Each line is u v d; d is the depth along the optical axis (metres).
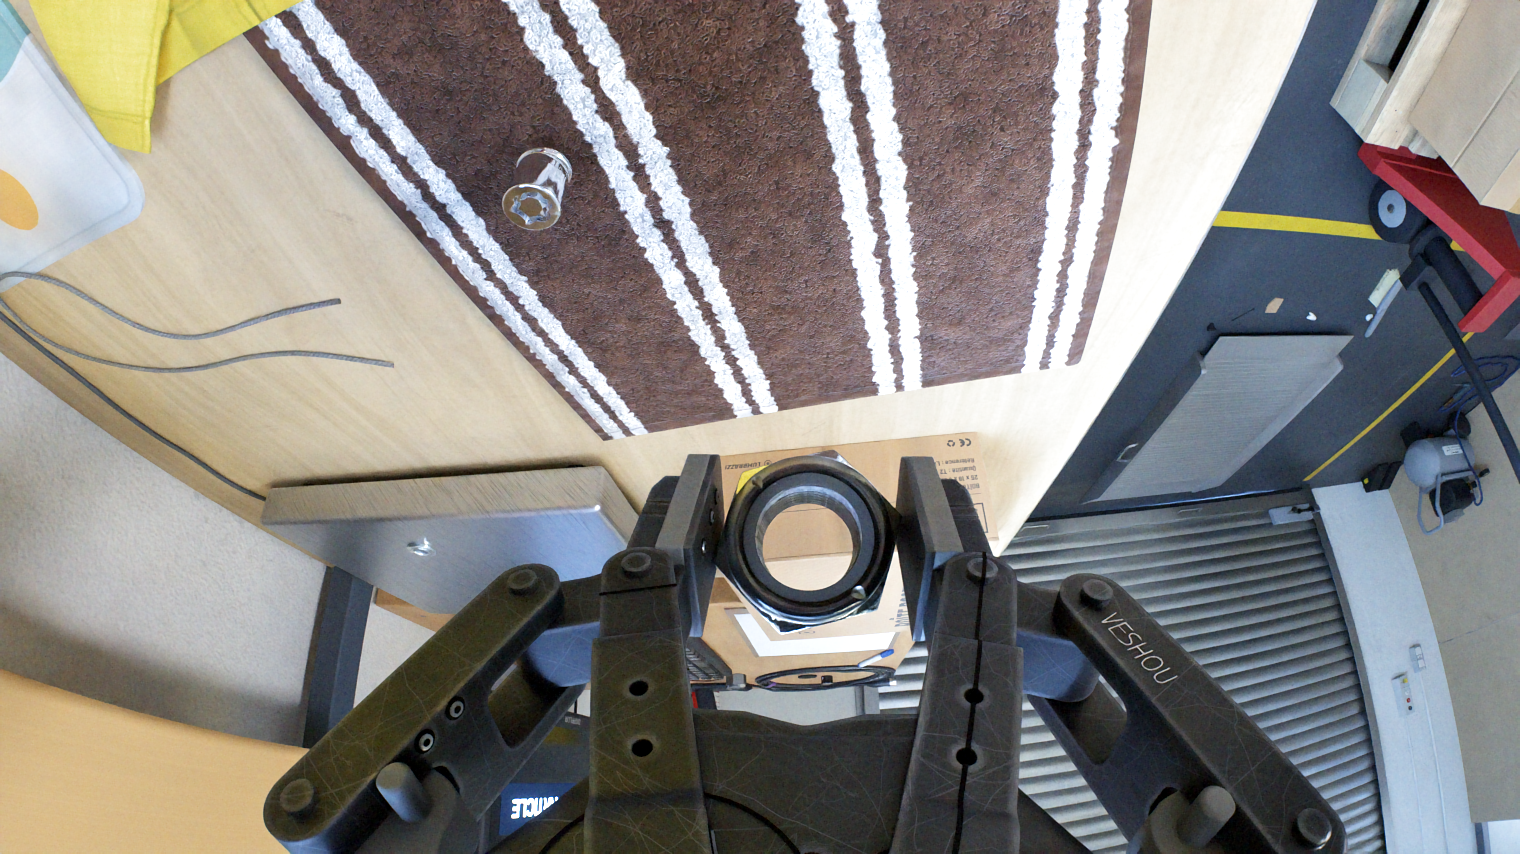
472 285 0.267
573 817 0.061
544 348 0.312
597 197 0.229
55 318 0.244
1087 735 0.087
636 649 0.077
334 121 0.182
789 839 0.059
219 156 0.187
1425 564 2.391
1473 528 2.034
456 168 0.210
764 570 0.123
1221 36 0.159
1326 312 1.516
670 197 0.232
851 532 0.142
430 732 0.071
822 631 0.572
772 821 0.061
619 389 0.347
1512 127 0.514
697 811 0.054
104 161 0.167
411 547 0.452
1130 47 0.167
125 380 0.309
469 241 0.244
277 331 0.287
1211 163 0.209
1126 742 0.074
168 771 0.247
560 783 0.869
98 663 0.337
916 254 0.261
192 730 0.274
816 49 0.178
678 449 0.419
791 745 0.070
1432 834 1.758
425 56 0.168
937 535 0.107
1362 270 1.334
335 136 0.188
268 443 0.394
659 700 0.070
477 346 0.313
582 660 0.099
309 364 0.315
